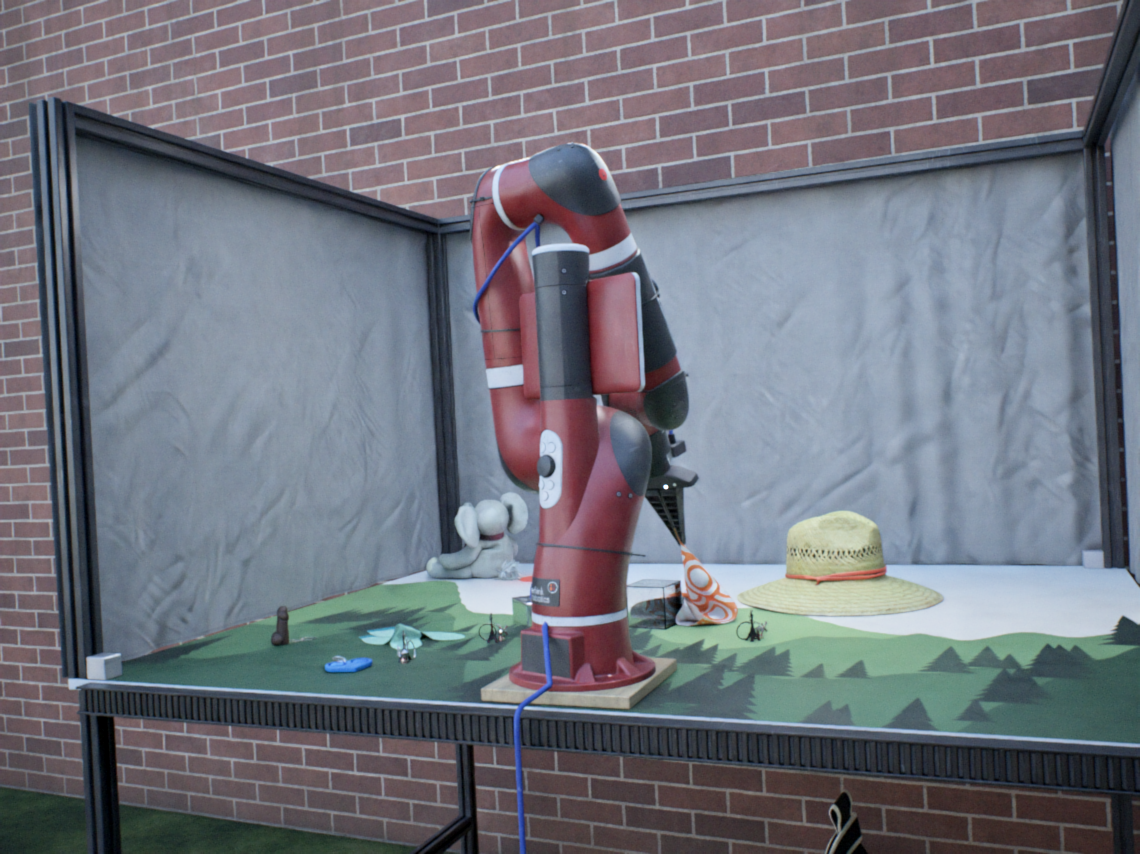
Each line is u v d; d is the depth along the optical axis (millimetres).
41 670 3924
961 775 1177
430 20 3145
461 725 1414
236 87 3461
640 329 1424
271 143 3407
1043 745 1154
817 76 2673
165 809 3674
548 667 1412
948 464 2441
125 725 3751
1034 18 2461
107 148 1870
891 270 2469
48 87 3826
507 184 1587
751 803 2797
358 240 2611
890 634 1735
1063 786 1135
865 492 2513
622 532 1459
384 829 3295
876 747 1210
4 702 4015
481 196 1622
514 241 1659
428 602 2290
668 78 2839
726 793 2825
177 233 2025
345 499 2502
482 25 3072
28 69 3866
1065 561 2343
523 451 1615
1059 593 2016
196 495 2040
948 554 2441
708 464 2651
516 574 2549
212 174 2124
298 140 3361
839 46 2648
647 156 2870
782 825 2764
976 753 1168
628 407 1768
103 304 1838
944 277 2437
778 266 2575
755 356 2608
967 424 2425
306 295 2408
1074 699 1311
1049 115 2453
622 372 1440
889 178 2468
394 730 1454
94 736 1719
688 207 2652
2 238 3949
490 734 1401
